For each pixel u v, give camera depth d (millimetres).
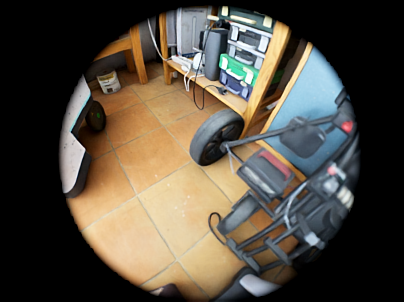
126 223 506
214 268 455
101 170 621
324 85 424
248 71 569
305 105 519
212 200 606
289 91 537
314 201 354
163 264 444
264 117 801
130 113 874
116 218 511
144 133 786
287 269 463
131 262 429
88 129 759
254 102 569
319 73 415
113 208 531
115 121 819
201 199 603
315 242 296
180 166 687
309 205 360
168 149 739
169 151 732
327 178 259
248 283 330
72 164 457
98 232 466
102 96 962
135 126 811
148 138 768
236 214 406
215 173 686
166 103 972
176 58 903
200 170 687
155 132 800
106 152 683
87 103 582
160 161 691
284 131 426
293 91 528
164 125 843
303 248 347
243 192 644
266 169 405
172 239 498
